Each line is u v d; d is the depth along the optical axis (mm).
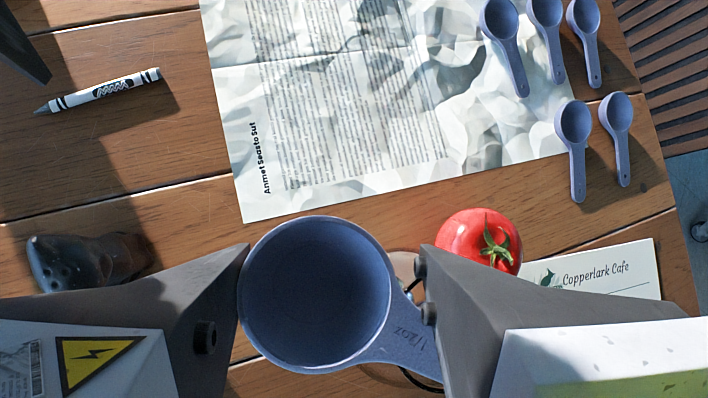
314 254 123
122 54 286
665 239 408
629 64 428
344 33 336
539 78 386
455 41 365
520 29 388
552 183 373
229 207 293
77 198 266
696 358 52
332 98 325
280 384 286
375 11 347
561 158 380
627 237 392
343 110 326
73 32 278
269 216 300
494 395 62
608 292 371
